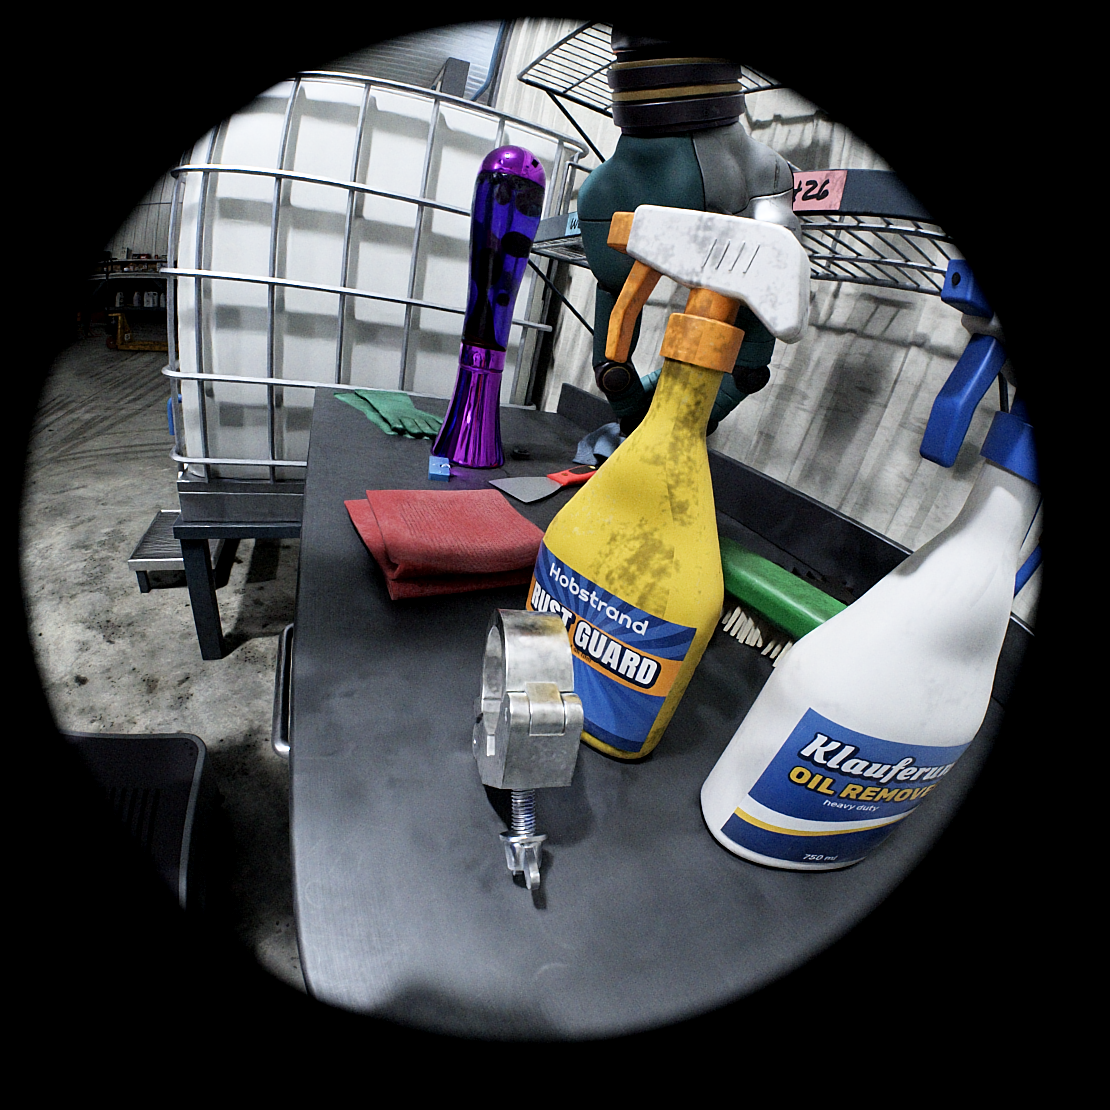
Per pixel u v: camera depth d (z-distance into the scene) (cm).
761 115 64.7
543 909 17.0
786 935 16.7
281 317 99.7
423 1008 12.8
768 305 15.9
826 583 44.7
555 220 63.3
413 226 101.1
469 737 24.2
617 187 26.2
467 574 37.3
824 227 37.1
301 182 87.8
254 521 118.3
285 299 98.2
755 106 65.2
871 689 15.4
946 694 14.9
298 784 19.6
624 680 22.3
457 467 63.8
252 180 83.7
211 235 85.8
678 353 18.2
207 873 68.0
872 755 15.8
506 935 15.8
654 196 25.2
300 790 19.4
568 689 17.8
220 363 98.9
